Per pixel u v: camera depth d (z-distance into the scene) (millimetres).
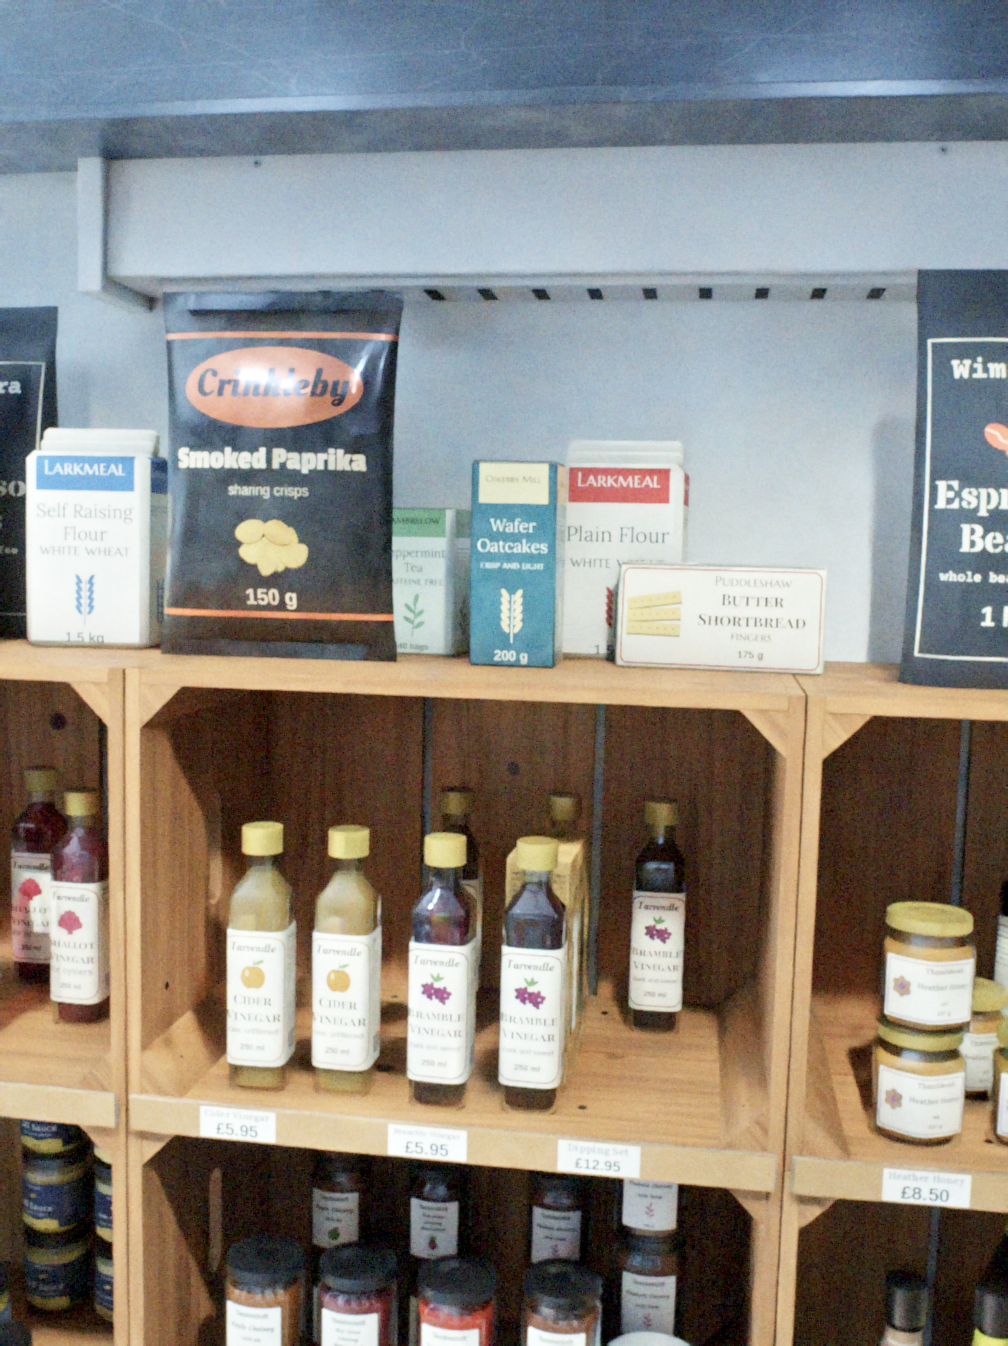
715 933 1277
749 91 1015
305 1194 1368
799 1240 1291
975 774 1226
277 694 1325
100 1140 1050
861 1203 1278
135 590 1167
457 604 1196
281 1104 1029
